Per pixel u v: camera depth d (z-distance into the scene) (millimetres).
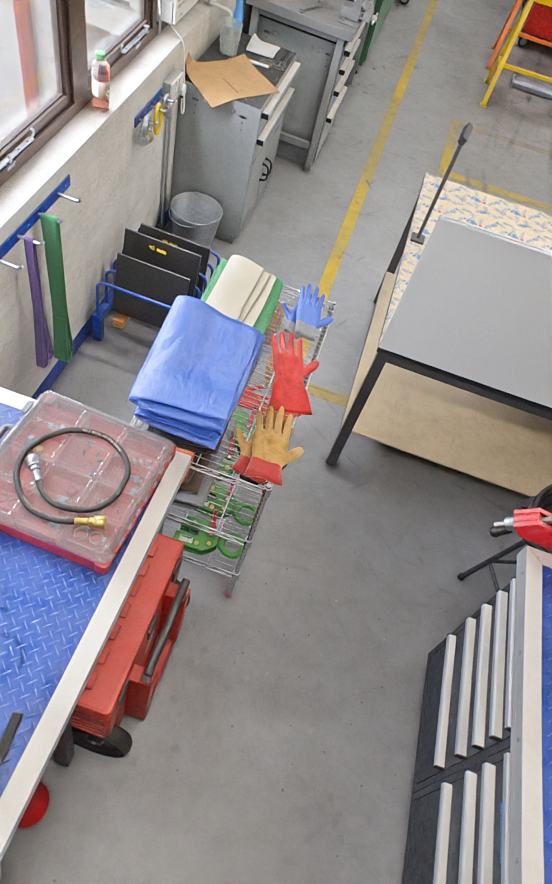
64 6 2297
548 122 5689
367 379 2593
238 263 2404
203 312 2056
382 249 4169
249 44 3595
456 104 5567
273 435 2023
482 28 6615
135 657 1900
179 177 3666
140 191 3264
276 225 4095
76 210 2625
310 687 2437
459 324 2263
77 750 2172
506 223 3118
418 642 2629
